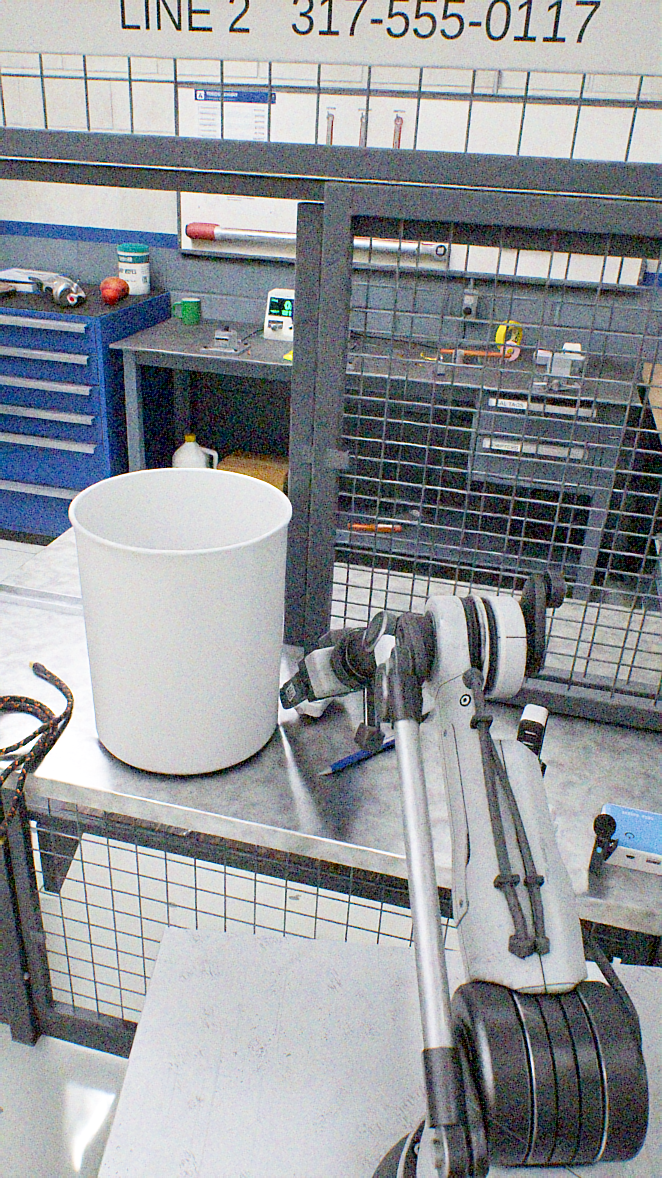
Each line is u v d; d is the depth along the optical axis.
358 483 3.955
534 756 0.519
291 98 3.311
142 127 3.517
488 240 0.925
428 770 1.005
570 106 3.097
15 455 3.578
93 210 3.715
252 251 3.598
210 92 3.372
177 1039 0.663
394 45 0.831
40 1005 1.701
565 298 3.398
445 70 3.166
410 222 0.936
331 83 3.281
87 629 0.947
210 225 3.551
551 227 0.873
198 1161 0.586
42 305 3.354
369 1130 0.609
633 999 0.713
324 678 0.969
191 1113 0.614
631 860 0.878
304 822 0.920
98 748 1.012
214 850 1.445
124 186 0.988
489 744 0.503
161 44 0.882
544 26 0.795
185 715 0.930
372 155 0.894
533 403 2.970
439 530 3.627
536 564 3.379
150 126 3.508
